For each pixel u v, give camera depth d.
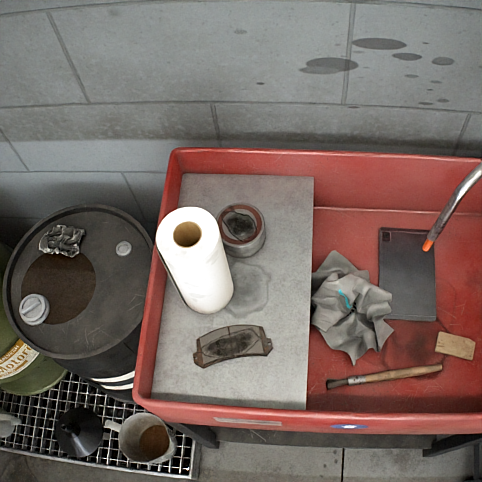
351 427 0.925
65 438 1.547
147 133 1.129
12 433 1.735
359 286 1.074
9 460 1.706
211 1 0.800
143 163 1.235
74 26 0.860
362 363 1.070
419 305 1.104
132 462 1.554
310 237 1.063
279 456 1.661
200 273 0.843
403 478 1.592
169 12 0.826
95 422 1.593
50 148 1.203
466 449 1.608
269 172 1.124
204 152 1.078
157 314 0.987
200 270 0.834
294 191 1.111
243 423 0.967
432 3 0.755
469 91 0.919
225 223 1.035
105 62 0.939
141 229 1.237
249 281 1.033
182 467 1.562
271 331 0.986
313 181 1.118
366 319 1.105
